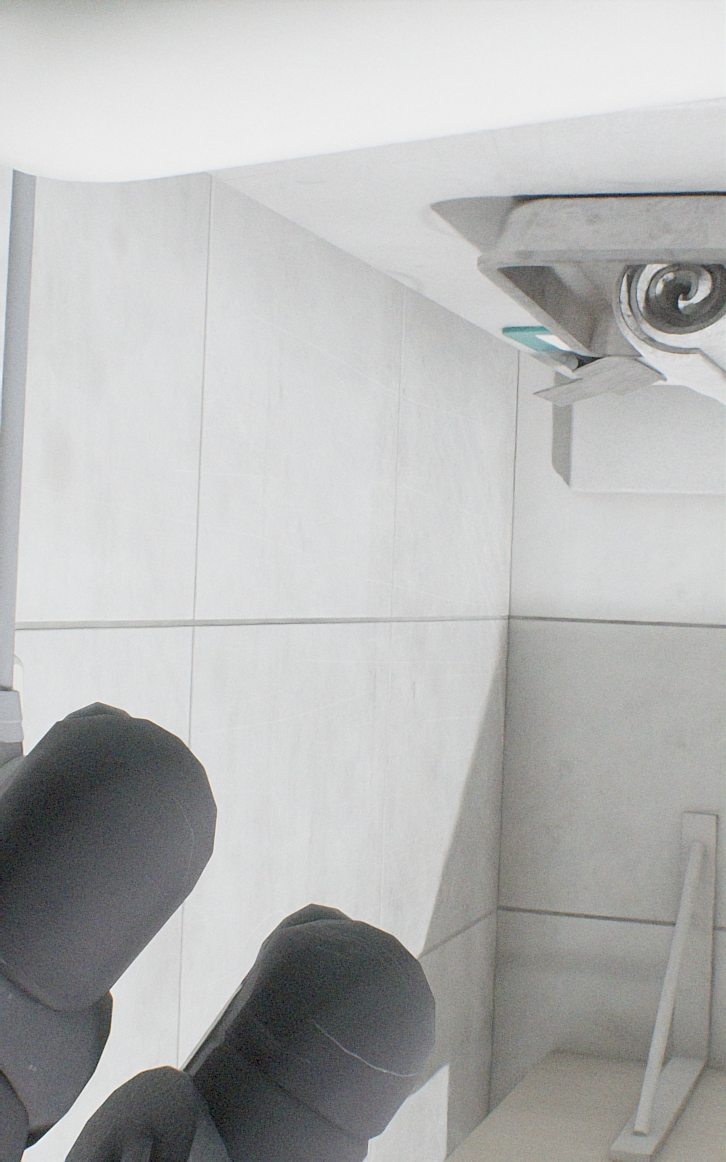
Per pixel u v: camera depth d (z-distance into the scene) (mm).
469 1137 967
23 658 577
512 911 1172
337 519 855
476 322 909
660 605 1144
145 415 654
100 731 125
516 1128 987
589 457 1145
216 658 724
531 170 576
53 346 588
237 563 741
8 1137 117
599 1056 1148
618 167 567
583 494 1161
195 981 715
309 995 125
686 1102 1046
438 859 1039
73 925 120
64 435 597
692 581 1138
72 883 120
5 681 467
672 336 612
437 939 1043
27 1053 120
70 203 595
